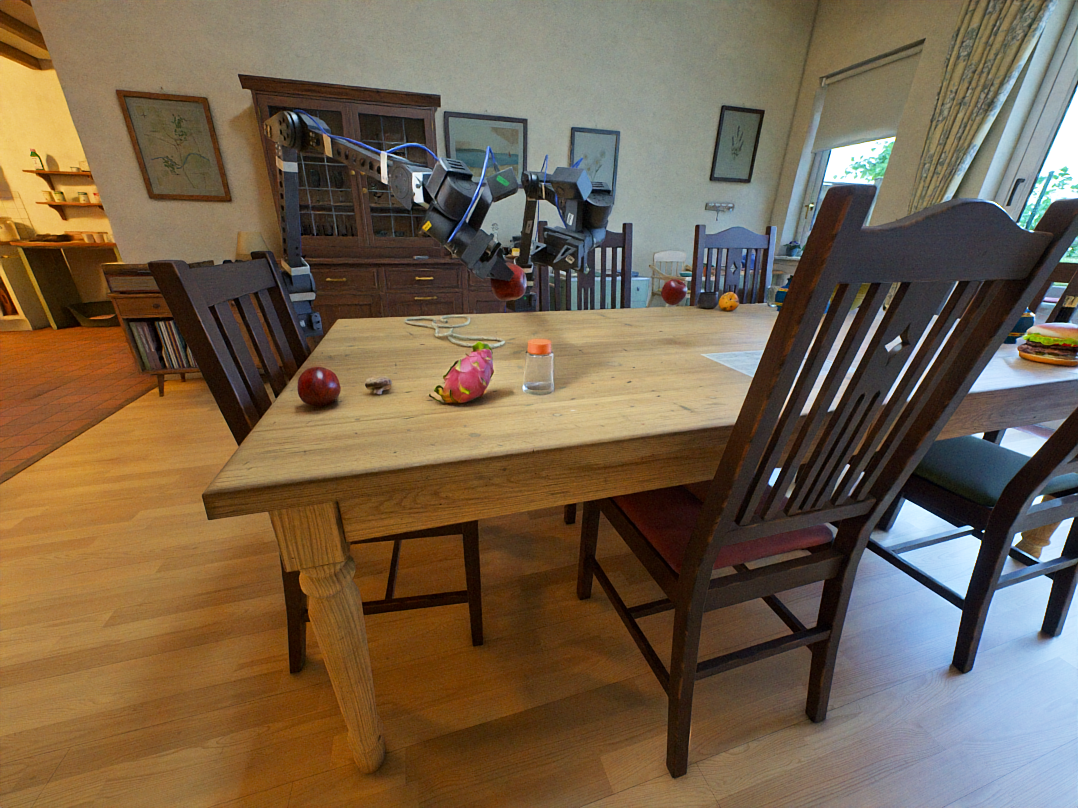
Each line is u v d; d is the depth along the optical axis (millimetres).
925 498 1093
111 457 1984
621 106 3194
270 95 2357
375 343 1123
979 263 507
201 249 2790
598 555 1422
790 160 3682
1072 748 899
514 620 1178
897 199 2915
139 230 2662
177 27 2371
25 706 949
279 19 2477
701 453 749
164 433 2225
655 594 1270
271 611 1194
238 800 798
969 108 2406
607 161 3308
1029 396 891
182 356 2665
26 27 3367
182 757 861
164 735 898
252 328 879
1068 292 1392
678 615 760
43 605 1203
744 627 1167
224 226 2778
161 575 1313
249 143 2653
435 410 705
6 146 4212
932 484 1076
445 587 1284
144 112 2456
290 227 1022
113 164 2511
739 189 3733
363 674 735
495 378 865
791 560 814
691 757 874
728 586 755
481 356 715
